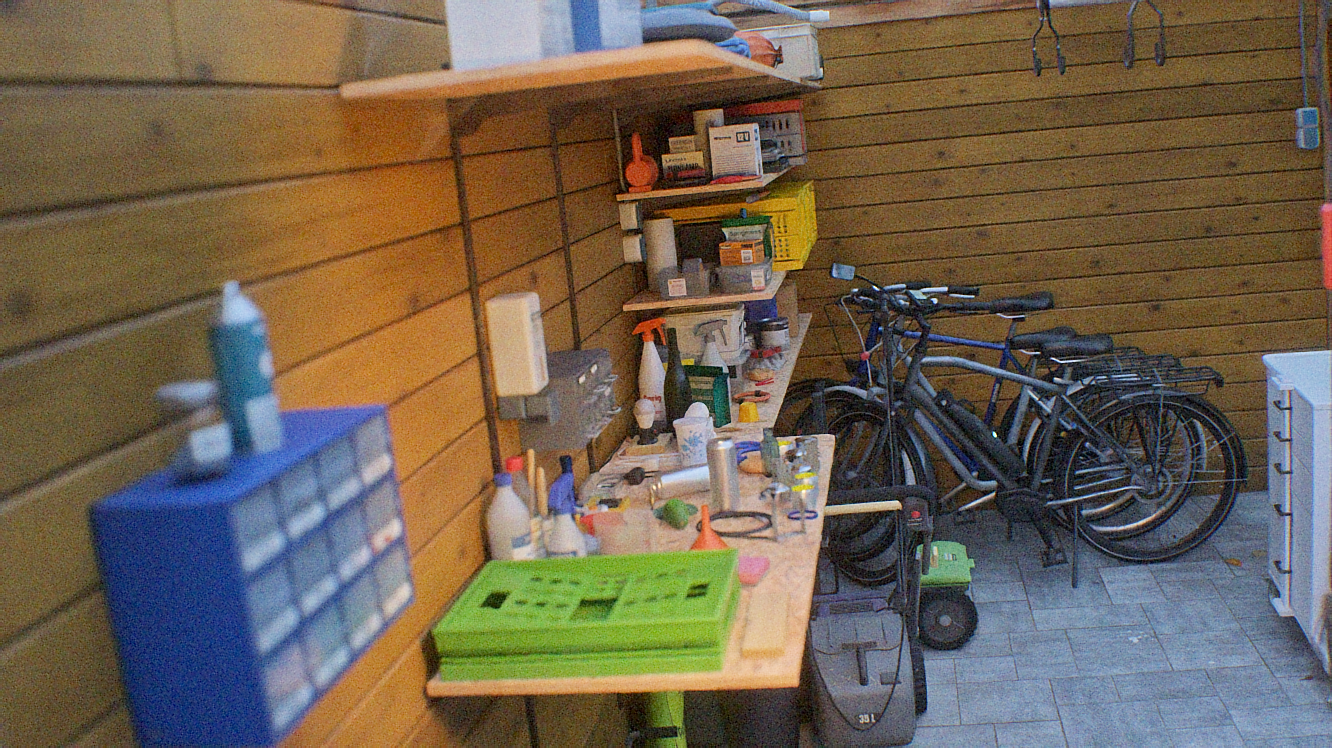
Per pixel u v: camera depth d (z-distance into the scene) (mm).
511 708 2654
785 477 3053
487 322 2671
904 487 3365
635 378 4120
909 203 5710
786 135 4840
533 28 1940
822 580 5271
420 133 2371
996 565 5206
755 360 4698
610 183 3974
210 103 1623
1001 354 5772
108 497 1346
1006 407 5814
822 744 3879
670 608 2211
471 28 1959
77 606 1290
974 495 5916
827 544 4673
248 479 1363
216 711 1338
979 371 4850
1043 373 5758
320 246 1924
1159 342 5648
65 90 1321
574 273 3440
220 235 1632
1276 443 4204
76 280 1325
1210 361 5626
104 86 1408
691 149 4121
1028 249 5663
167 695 1345
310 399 1857
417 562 2216
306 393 1846
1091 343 4723
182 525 1300
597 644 2129
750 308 5016
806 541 2717
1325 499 3711
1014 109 5555
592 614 2409
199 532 1299
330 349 1957
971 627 4406
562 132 3415
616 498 3120
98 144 1376
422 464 2282
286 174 1828
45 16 1290
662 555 2440
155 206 1485
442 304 2437
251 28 1743
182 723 1348
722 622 2234
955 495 5931
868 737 3528
